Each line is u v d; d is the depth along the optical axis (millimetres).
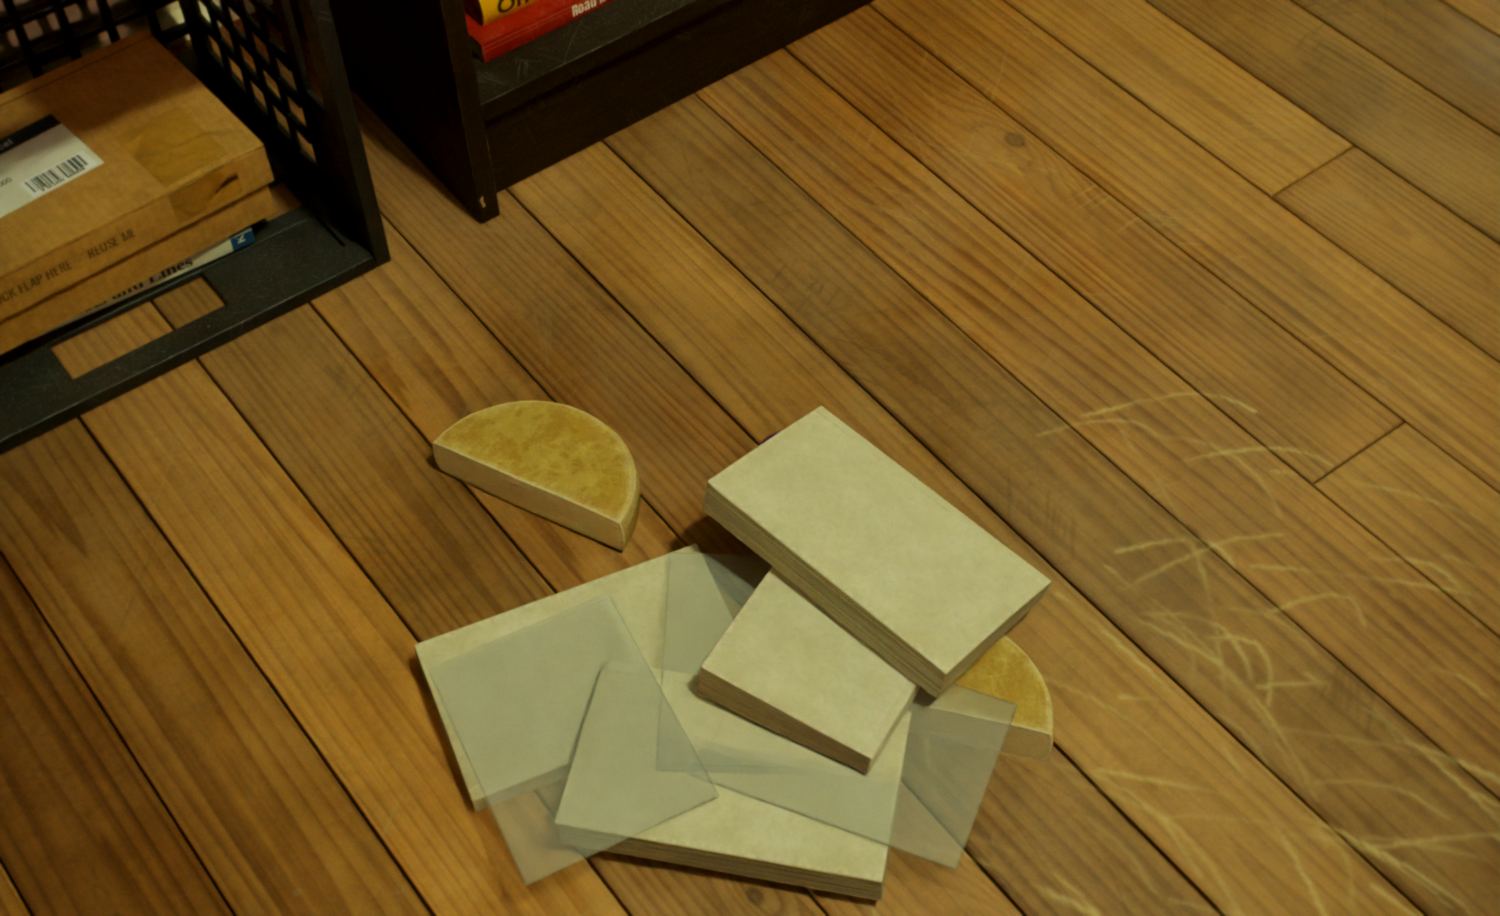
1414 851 1064
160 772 1113
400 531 1215
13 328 1271
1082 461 1236
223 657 1160
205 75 1474
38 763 1119
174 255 1321
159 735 1128
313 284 1333
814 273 1346
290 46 1286
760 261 1355
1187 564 1185
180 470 1250
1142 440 1246
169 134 1312
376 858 1075
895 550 1112
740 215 1384
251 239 1360
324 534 1215
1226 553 1189
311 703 1138
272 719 1132
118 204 1272
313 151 1367
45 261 1250
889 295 1331
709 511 1128
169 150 1303
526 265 1358
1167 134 1424
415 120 1389
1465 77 1452
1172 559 1187
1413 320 1304
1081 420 1257
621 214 1387
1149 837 1073
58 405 1270
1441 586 1171
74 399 1273
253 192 1332
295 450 1258
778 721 1068
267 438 1265
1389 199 1375
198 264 1348
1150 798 1086
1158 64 1472
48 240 1252
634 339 1312
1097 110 1442
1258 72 1463
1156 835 1072
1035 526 1205
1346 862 1060
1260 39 1486
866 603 1080
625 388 1284
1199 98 1447
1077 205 1381
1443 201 1373
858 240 1366
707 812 1048
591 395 1281
